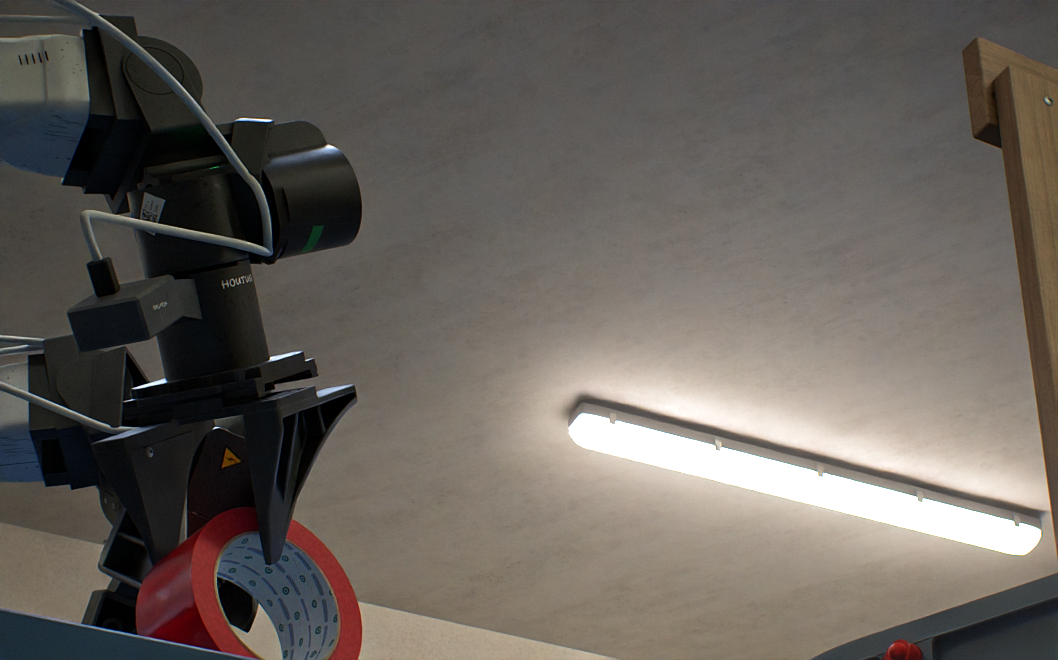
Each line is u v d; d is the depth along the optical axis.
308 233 1.283
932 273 5.228
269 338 5.507
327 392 1.275
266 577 1.261
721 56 4.672
